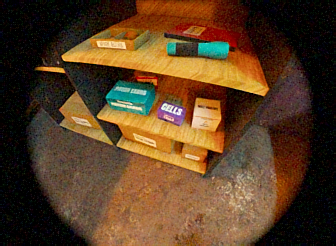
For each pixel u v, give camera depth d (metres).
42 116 0.978
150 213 0.606
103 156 0.784
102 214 0.592
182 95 0.613
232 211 0.608
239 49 0.330
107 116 0.529
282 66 0.188
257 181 0.696
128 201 0.637
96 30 0.404
